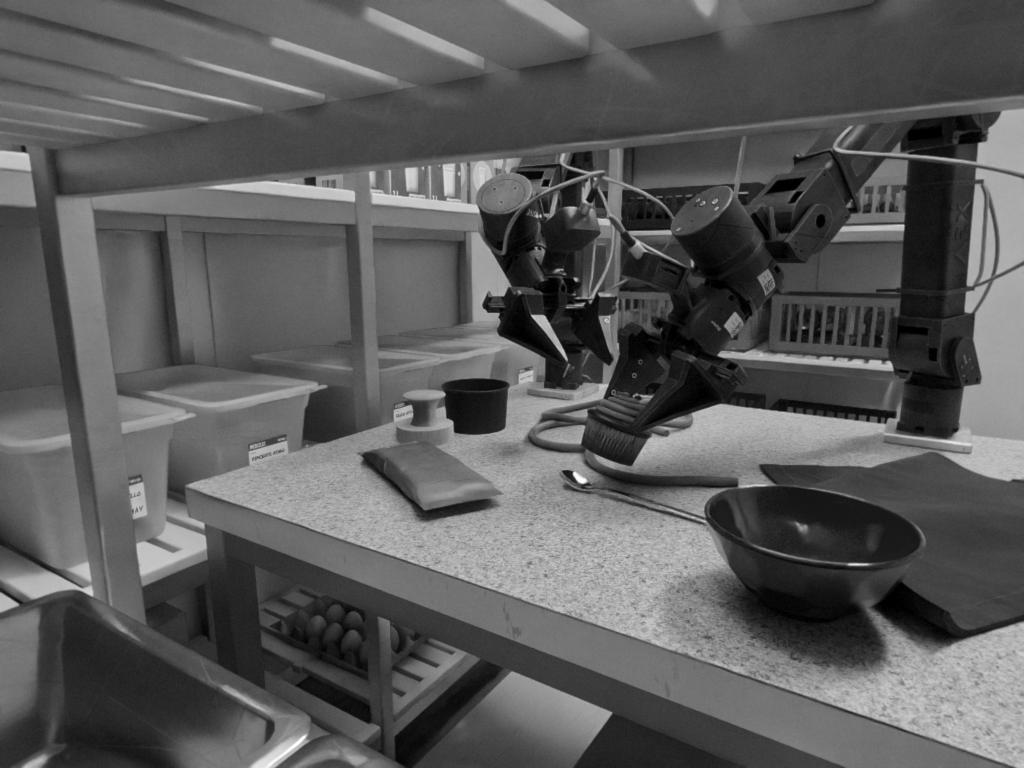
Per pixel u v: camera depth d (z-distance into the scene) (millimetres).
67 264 478
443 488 577
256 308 1356
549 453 742
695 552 495
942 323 716
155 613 836
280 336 1415
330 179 1001
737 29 213
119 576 535
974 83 183
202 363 1268
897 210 2153
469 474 601
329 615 1294
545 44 228
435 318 1857
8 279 988
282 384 928
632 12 198
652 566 472
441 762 996
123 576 538
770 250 627
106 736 419
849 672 353
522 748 1024
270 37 234
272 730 327
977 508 531
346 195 872
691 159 2688
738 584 447
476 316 2026
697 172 2684
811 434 821
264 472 678
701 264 595
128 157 414
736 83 216
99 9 197
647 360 654
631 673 390
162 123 365
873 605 420
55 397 844
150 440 796
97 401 506
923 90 189
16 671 427
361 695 1131
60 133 396
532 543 510
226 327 1303
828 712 330
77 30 224
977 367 744
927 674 351
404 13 199
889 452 746
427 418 783
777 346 2234
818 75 203
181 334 1183
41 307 1028
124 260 1125
